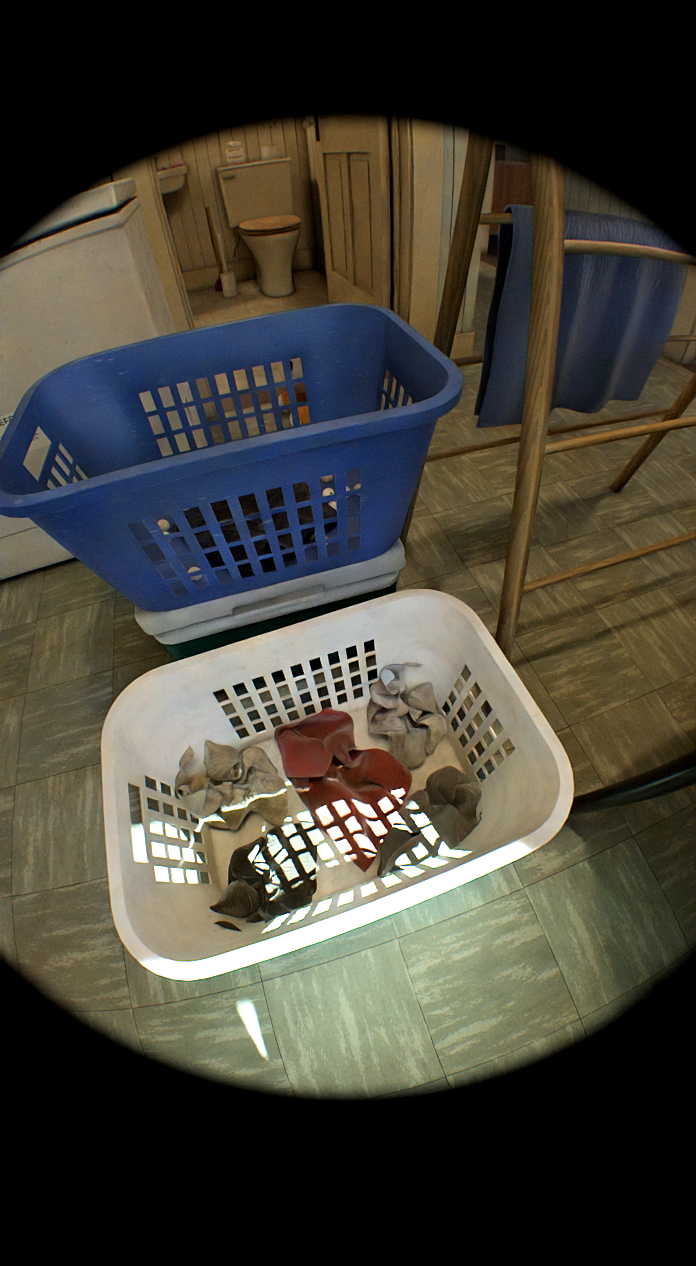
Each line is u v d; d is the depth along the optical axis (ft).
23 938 2.116
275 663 2.347
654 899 2.094
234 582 2.146
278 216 7.944
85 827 2.538
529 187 9.336
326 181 5.780
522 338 1.971
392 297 5.465
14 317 2.355
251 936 1.637
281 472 1.637
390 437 1.644
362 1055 1.786
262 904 2.103
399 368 2.127
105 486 1.386
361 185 4.841
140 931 1.484
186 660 2.178
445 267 4.898
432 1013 1.891
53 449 1.986
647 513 3.935
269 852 2.286
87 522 1.552
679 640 3.080
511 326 1.907
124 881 1.577
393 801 2.443
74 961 2.062
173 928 1.659
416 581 3.591
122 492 1.422
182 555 1.868
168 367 2.283
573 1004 1.833
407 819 2.345
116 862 1.610
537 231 1.213
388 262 5.126
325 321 2.341
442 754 2.700
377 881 2.068
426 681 2.770
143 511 1.595
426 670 2.707
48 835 2.507
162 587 2.013
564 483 4.256
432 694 2.765
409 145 3.725
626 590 3.398
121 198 2.262
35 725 2.984
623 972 1.890
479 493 4.226
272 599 2.365
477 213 1.505
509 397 2.217
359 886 2.140
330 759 2.562
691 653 3.005
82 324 2.553
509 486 4.267
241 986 2.010
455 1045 1.783
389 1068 1.735
